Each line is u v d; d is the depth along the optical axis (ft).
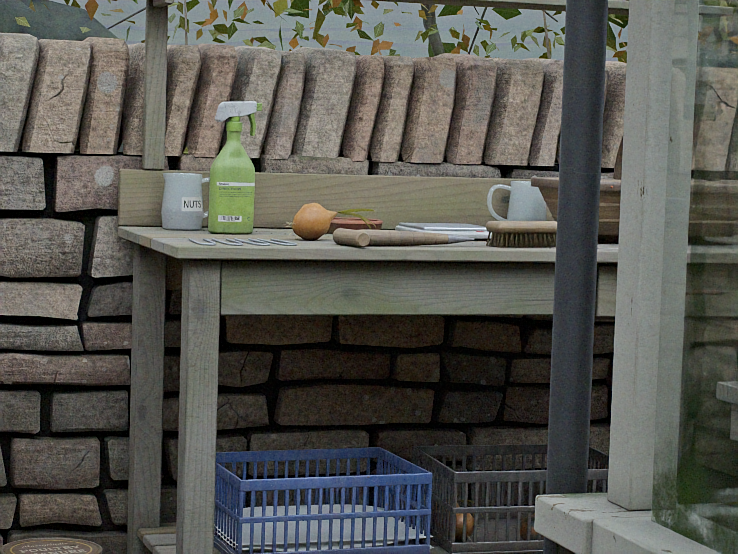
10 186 12.455
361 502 13.449
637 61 6.787
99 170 12.607
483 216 13.373
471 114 13.431
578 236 7.090
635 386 6.798
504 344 13.686
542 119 13.690
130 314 12.805
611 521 6.651
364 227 12.474
